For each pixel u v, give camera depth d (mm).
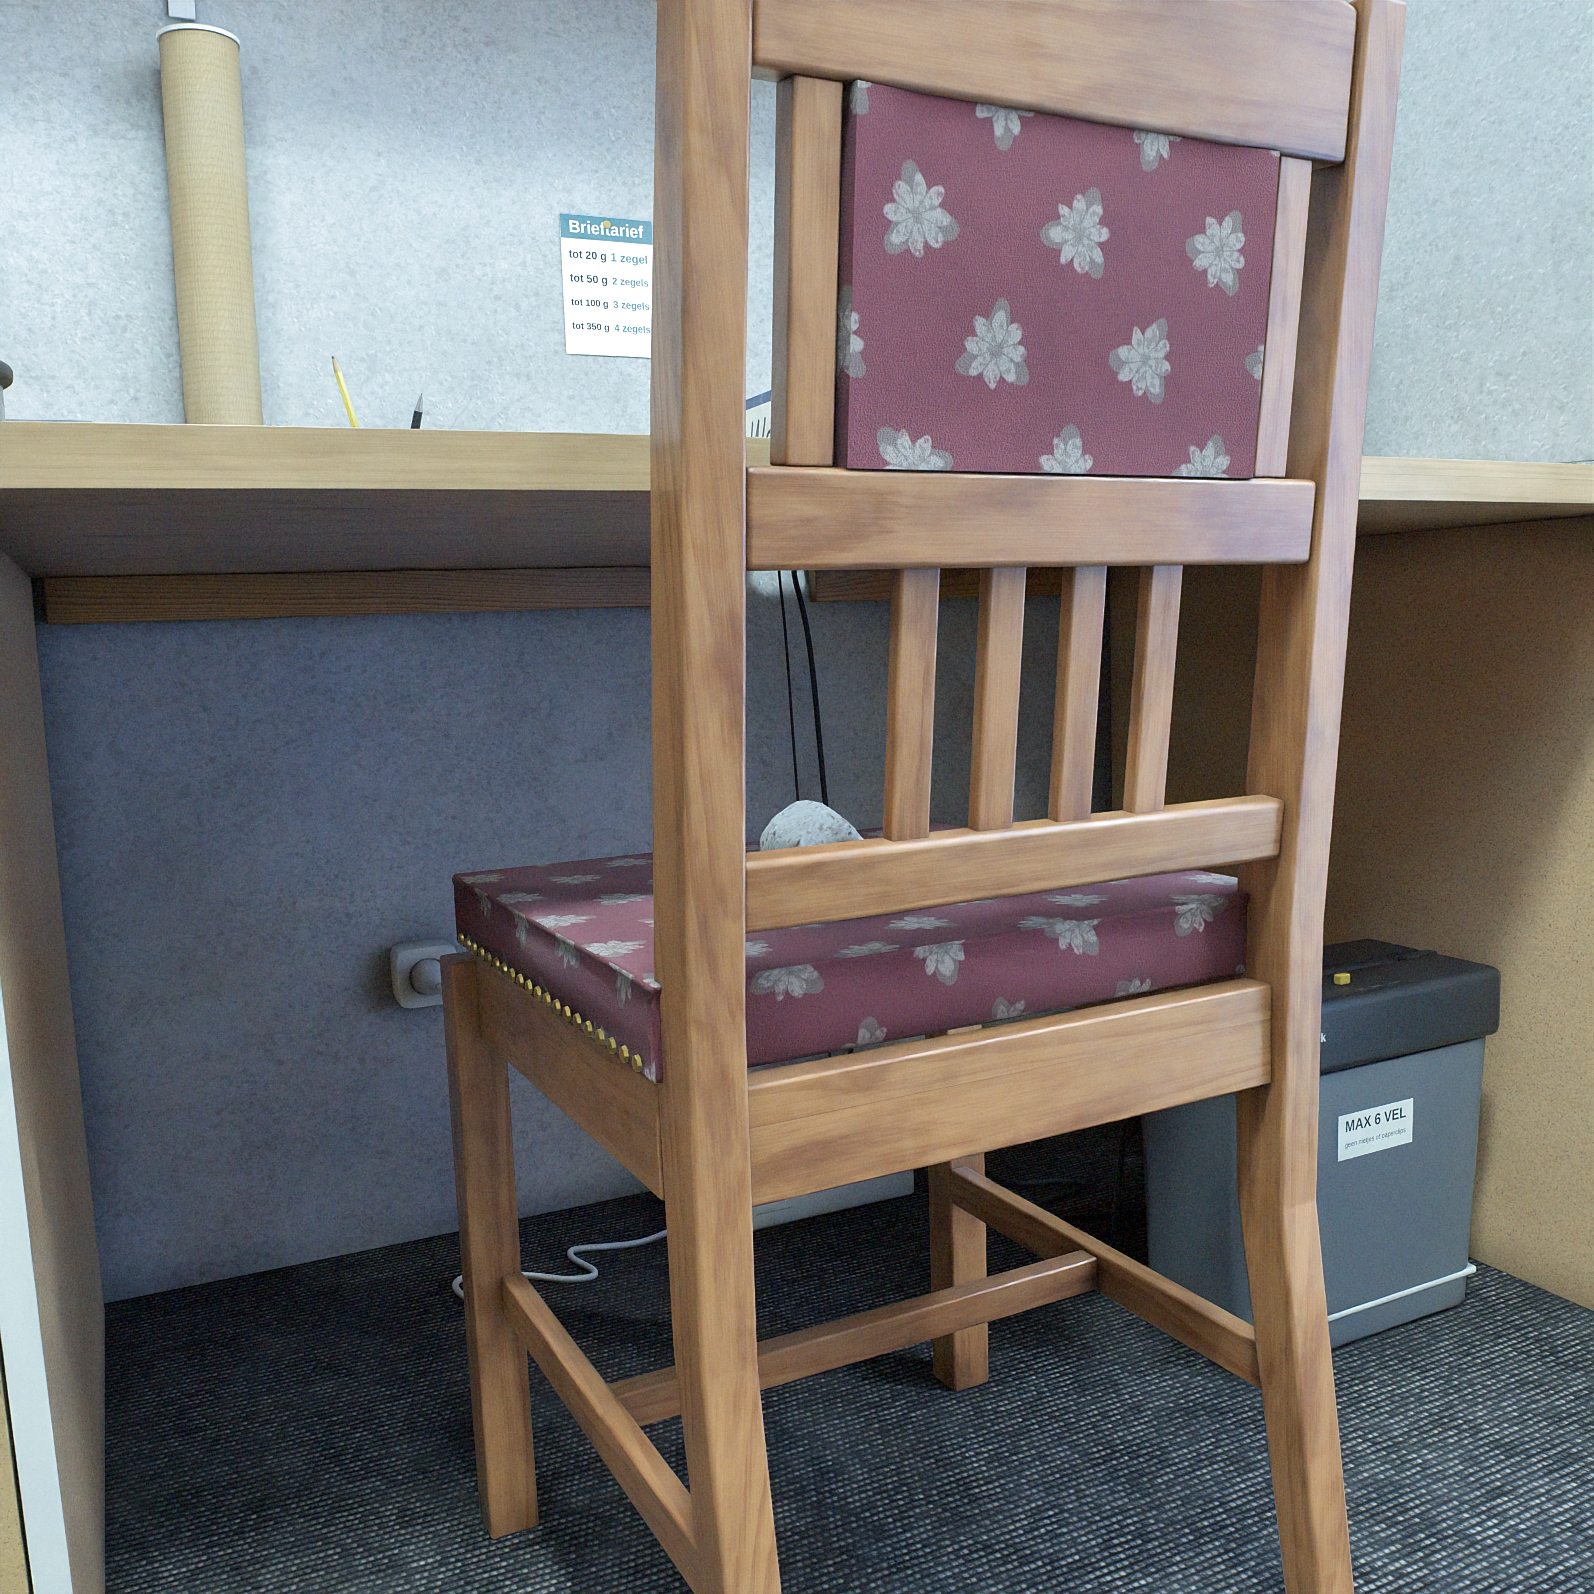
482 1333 1009
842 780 1738
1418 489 1014
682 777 623
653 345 611
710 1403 668
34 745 1154
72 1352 920
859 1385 1226
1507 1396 1163
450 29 1459
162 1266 1447
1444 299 1411
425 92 1455
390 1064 1531
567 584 1547
